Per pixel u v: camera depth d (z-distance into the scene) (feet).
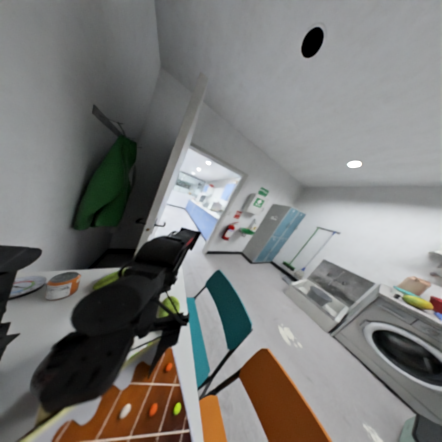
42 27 0.937
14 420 0.652
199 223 11.301
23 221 1.328
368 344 3.432
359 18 1.572
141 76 2.432
